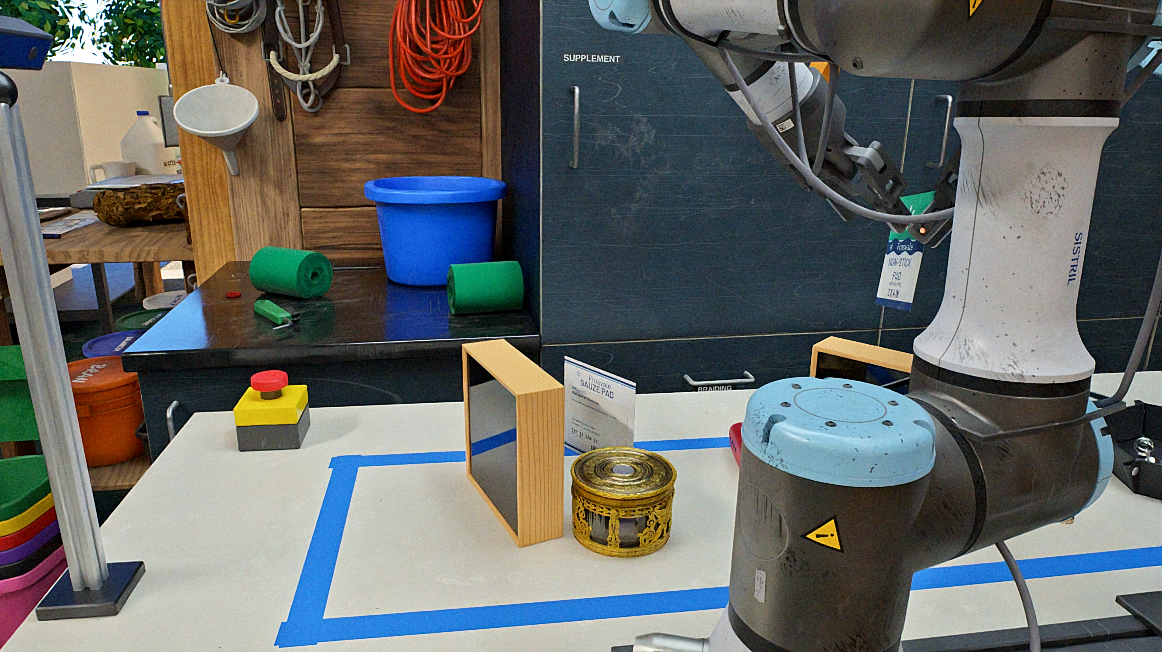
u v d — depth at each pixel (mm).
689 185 1128
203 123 1466
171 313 1216
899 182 663
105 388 1976
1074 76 347
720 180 1135
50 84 3215
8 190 508
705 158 1121
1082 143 360
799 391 386
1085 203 372
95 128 3440
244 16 1475
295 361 1079
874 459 330
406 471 829
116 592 599
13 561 1580
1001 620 602
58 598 590
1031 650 378
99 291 3511
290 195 1588
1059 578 656
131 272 4257
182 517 730
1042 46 336
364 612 602
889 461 331
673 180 1121
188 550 678
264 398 875
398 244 1381
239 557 669
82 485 588
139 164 2714
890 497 337
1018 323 384
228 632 575
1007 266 381
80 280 4062
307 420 920
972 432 374
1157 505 778
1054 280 377
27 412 1826
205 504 754
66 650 552
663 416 983
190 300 1293
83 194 2315
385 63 1550
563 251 1120
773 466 352
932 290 1263
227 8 1359
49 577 1682
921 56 315
